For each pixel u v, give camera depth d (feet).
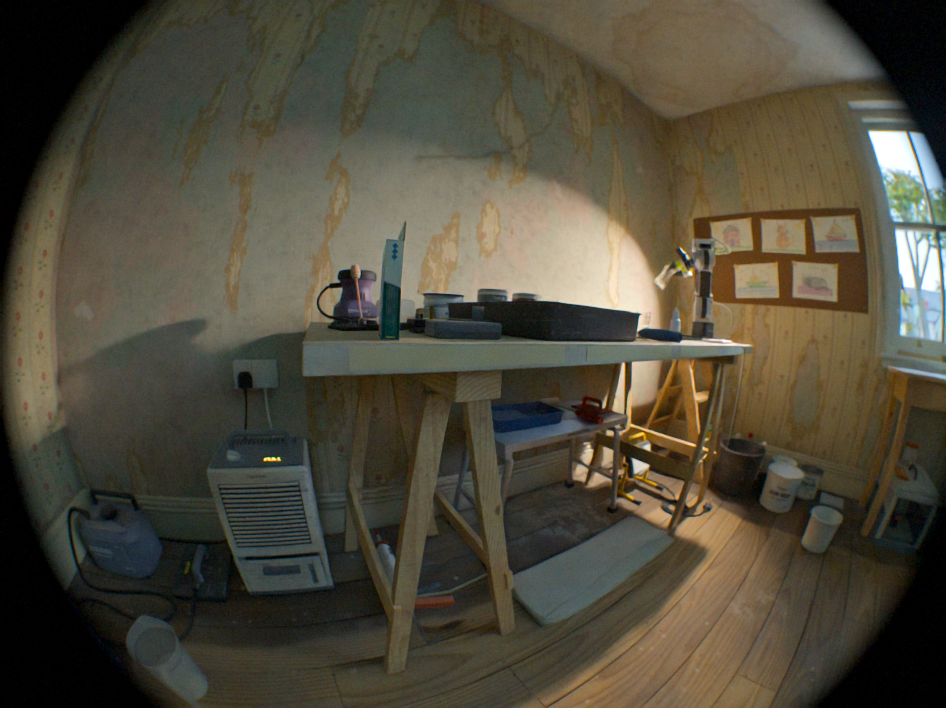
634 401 6.096
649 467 4.715
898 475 1.533
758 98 3.819
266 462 2.086
